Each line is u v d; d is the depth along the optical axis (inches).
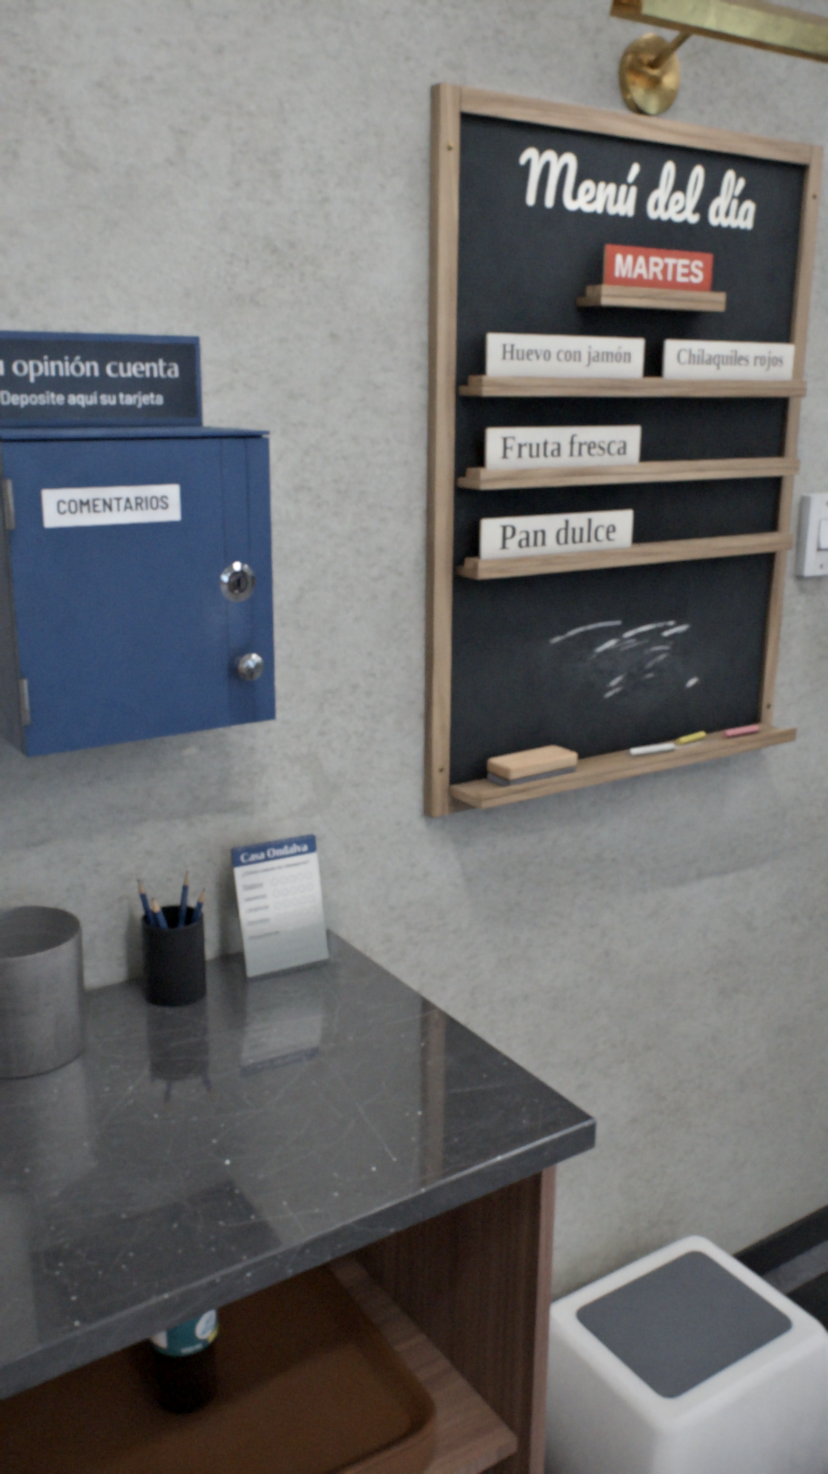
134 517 41.97
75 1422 46.55
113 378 46.05
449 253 52.03
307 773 55.13
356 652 55.06
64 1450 45.32
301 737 54.51
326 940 53.84
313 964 53.38
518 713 60.52
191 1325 45.70
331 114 48.56
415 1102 43.16
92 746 43.08
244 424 49.58
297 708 54.05
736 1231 82.33
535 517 56.65
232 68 46.01
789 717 72.83
